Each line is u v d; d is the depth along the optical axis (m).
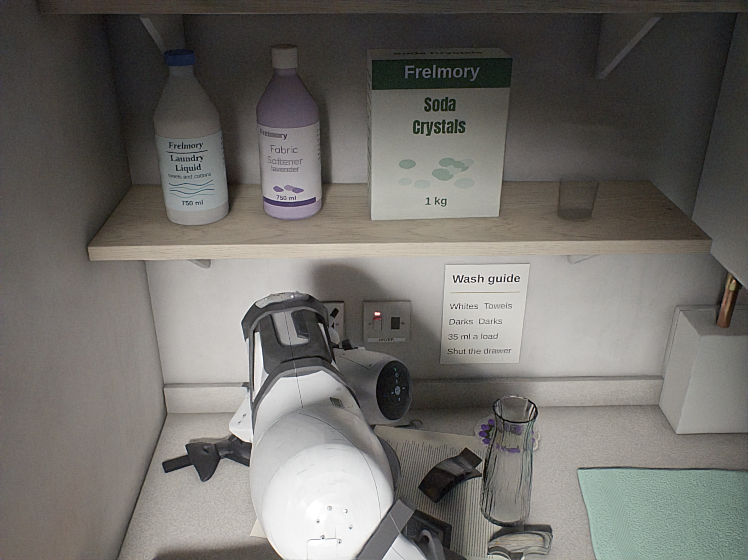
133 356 1.190
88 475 0.982
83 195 0.977
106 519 1.051
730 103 1.106
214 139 1.006
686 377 1.297
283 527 0.481
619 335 1.364
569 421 1.376
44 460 0.843
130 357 1.174
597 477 1.234
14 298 0.773
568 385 1.392
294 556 0.485
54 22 0.888
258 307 0.806
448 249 1.000
